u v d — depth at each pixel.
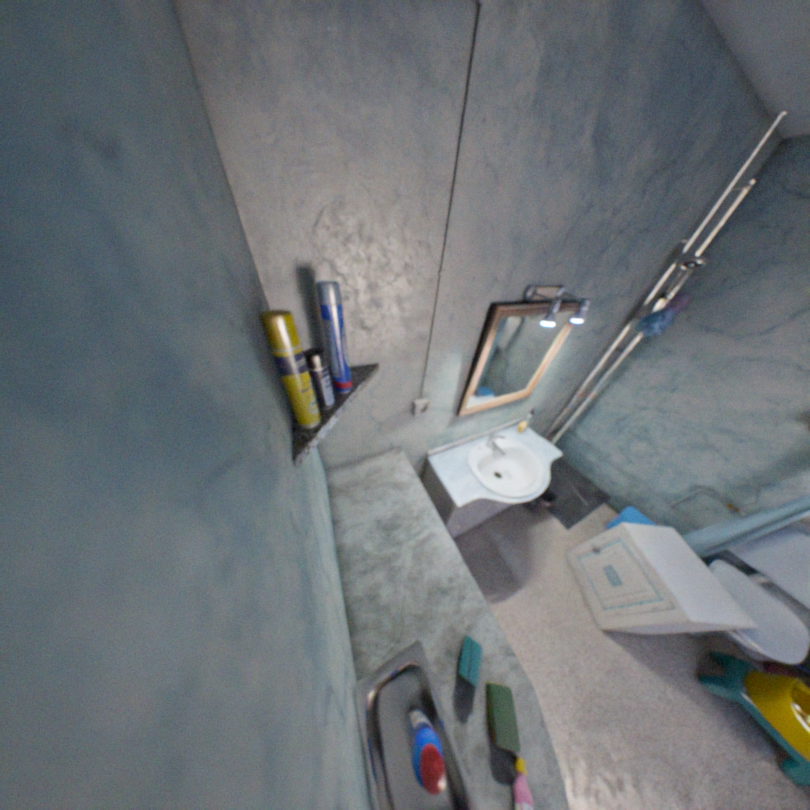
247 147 0.344
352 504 0.844
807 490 1.041
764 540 1.128
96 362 0.082
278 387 0.406
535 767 0.411
